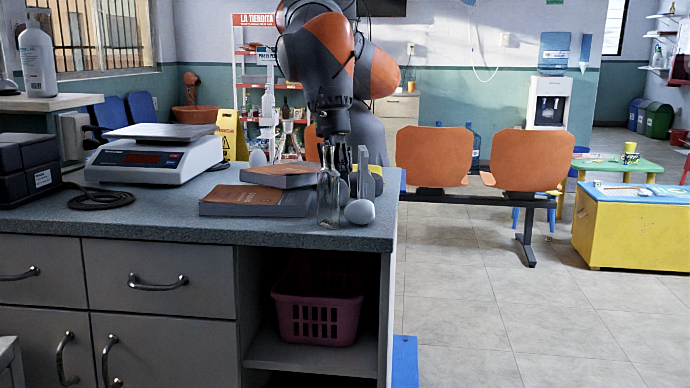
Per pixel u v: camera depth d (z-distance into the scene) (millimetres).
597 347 2326
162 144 1370
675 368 2186
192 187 1286
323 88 1108
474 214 4144
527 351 2286
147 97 5092
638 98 8370
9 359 663
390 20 5444
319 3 1253
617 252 3067
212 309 1056
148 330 1087
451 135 3011
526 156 3000
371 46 1716
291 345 1159
